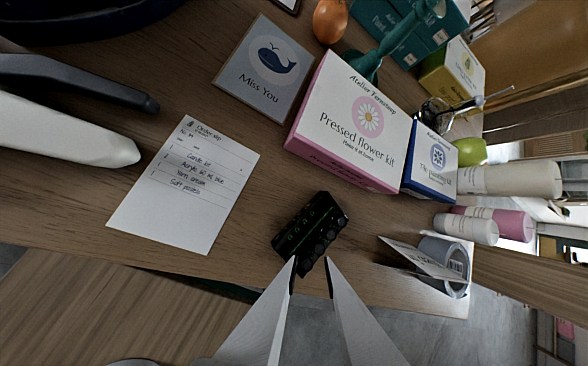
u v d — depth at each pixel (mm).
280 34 209
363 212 246
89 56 134
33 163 117
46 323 179
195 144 162
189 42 167
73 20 118
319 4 199
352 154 182
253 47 192
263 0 206
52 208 119
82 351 189
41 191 118
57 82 107
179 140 156
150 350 214
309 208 185
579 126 1371
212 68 174
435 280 255
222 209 167
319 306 1053
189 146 159
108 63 139
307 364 988
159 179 147
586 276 1161
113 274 206
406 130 227
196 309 239
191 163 159
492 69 1370
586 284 1150
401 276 269
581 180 717
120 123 140
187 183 156
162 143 151
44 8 105
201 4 175
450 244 263
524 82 1284
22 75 99
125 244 135
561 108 1546
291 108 207
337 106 179
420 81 335
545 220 2888
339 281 78
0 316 166
